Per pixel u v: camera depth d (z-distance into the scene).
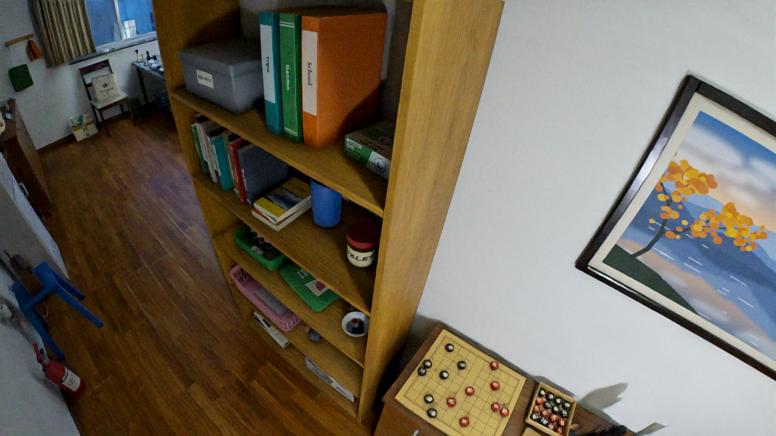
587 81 0.515
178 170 2.898
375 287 0.678
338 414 1.510
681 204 0.497
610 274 0.658
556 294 0.787
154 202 2.507
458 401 0.900
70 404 1.158
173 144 3.256
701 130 0.421
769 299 0.432
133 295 1.804
